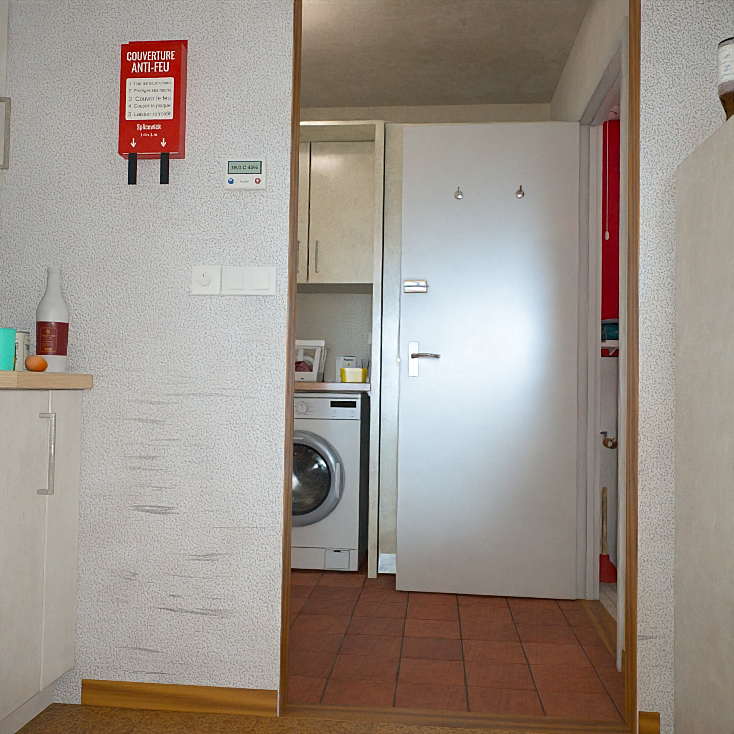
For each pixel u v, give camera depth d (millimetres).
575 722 1950
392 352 3477
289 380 2012
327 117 4142
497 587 3121
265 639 1966
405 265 3219
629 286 1982
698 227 1701
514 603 3041
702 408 1659
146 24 2055
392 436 3464
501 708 2032
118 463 2021
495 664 2359
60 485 1921
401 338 3210
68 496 1964
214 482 1993
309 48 3427
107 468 2024
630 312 1967
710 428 1609
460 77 3715
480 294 3172
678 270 1838
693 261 1731
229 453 1992
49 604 1875
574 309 3118
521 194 3157
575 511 3090
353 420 3494
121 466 2020
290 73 2010
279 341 1989
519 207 3162
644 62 1919
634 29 1968
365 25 3201
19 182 2076
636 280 1913
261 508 1979
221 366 2002
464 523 3148
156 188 2036
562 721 1955
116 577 2011
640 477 1886
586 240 3166
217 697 1966
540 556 3102
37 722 1898
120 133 1999
